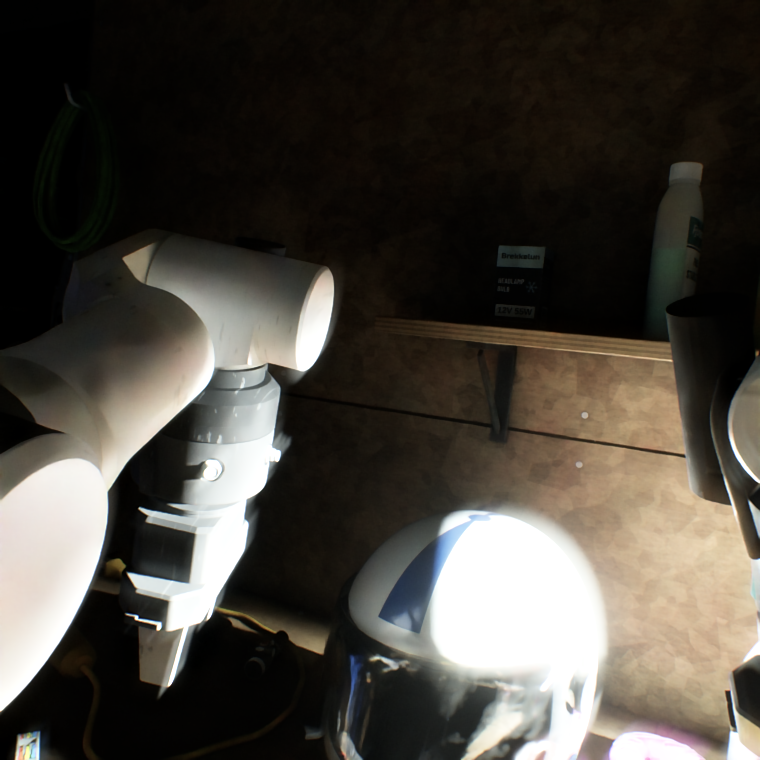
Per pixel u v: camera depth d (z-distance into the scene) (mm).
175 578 416
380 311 954
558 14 842
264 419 412
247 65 1051
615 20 813
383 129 950
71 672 704
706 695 776
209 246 394
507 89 871
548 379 852
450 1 904
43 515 161
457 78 901
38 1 3145
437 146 914
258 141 1044
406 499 940
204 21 1088
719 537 769
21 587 161
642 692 806
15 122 5414
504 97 873
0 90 4606
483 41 885
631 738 688
